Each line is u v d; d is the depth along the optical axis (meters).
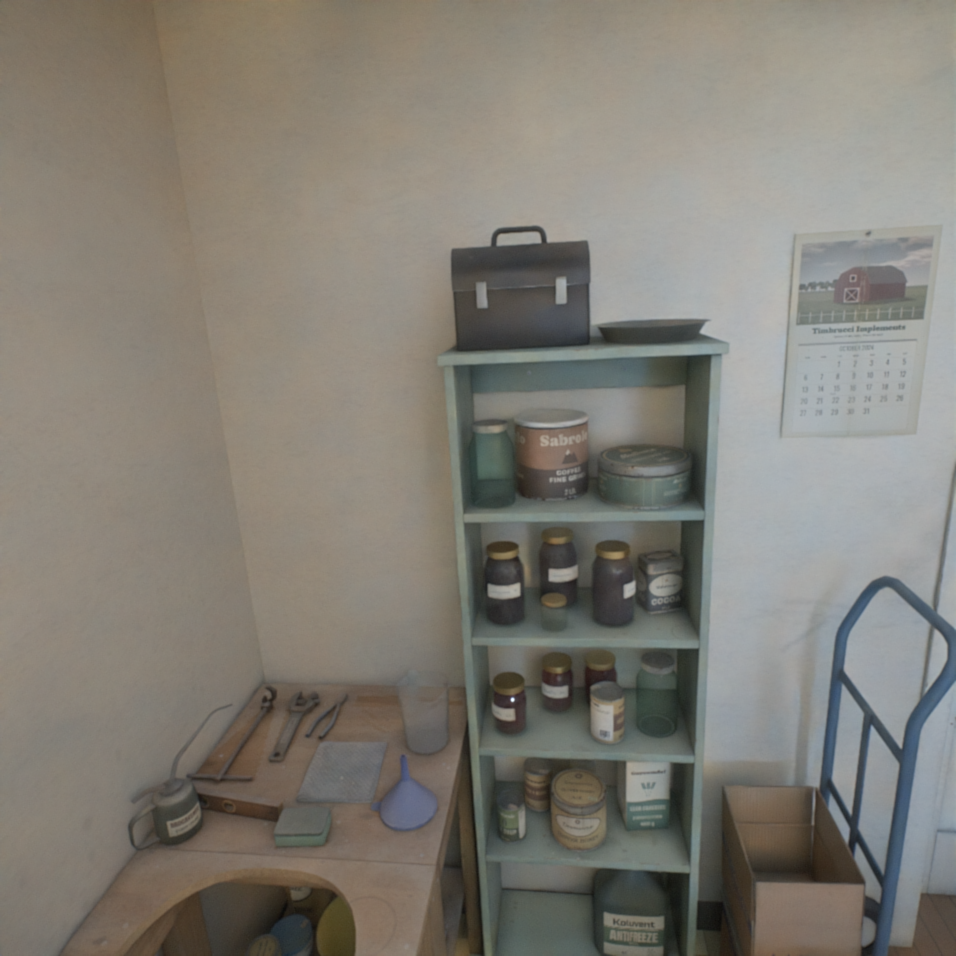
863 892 1.332
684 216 1.369
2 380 0.991
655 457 1.332
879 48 1.247
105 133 1.227
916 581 1.524
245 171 1.450
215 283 1.528
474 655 1.445
